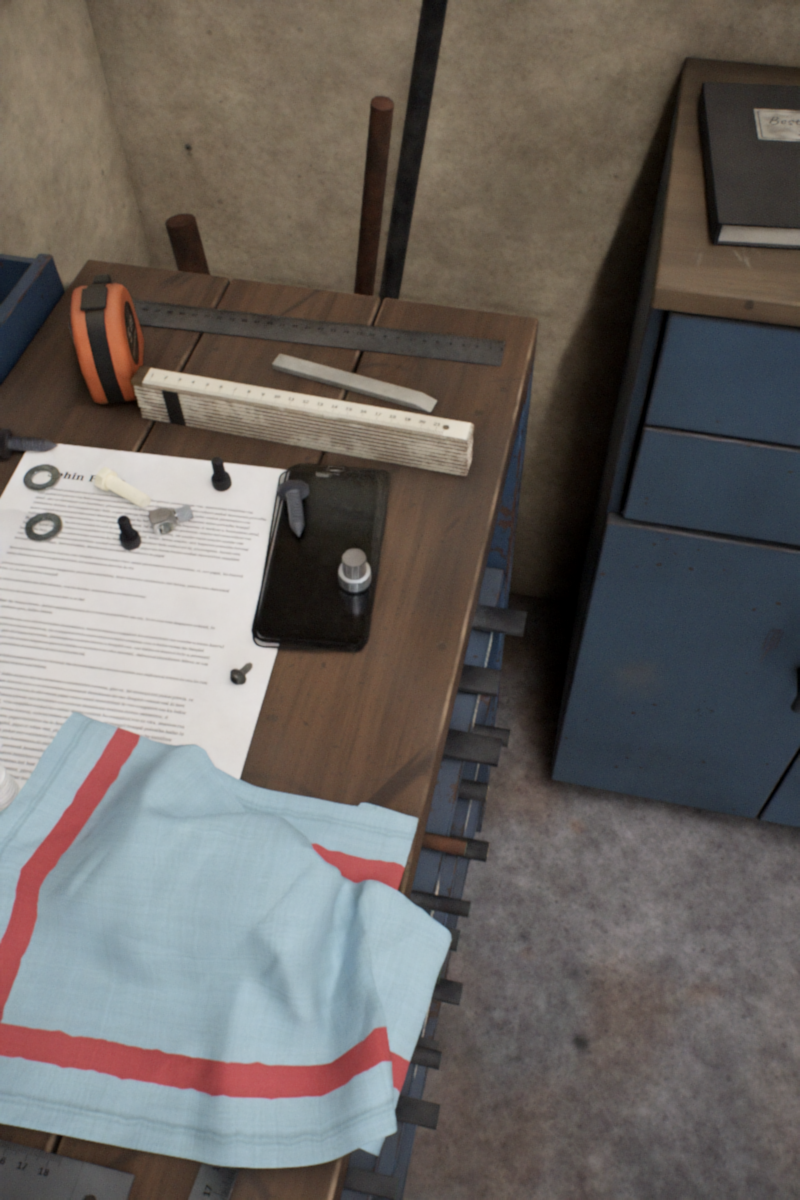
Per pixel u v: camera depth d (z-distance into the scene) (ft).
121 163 3.938
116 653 1.939
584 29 3.216
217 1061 1.442
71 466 2.238
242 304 2.580
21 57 3.197
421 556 2.080
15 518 2.148
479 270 4.013
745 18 3.090
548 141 3.533
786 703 3.808
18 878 1.640
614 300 3.986
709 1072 4.151
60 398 2.377
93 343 2.218
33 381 2.414
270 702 1.876
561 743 4.416
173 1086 1.472
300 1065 1.466
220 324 2.527
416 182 3.276
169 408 2.282
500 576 3.143
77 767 1.755
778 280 2.508
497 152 3.606
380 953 1.561
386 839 1.701
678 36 3.172
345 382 2.375
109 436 2.300
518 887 4.625
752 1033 4.239
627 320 4.046
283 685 1.898
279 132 3.730
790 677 3.673
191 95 3.691
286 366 2.411
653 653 3.741
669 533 3.214
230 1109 1.415
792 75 3.117
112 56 3.638
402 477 2.213
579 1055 4.195
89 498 2.180
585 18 3.190
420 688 1.891
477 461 2.240
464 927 4.518
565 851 4.726
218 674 1.908
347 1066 1.440
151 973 1.530
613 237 3.770
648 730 4.174
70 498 2.181
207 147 3.845
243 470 2.225
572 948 4.458
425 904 2.480
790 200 2.600
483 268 4.001
